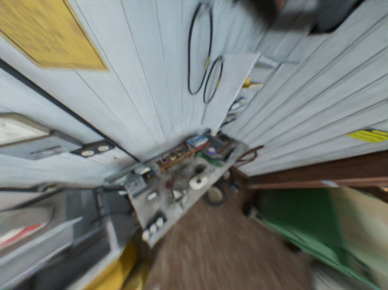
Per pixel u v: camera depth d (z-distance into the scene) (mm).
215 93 647
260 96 776
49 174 407
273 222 898
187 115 721
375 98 451
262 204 1154
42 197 474
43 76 223
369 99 463
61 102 272
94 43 232
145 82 368
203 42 389
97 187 694
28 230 323
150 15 252
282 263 933
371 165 514
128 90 352
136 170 566
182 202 608
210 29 344
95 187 690
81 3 188
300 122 696
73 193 483
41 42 191
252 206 1159
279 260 947
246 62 432
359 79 451
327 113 581
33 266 331
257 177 1355
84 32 211
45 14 174
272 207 1005
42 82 228
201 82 552
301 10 449
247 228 1122
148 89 395
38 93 215
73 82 257
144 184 624
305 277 879
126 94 359
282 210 891
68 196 453
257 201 1269
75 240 400
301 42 499
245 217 1207
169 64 372
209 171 827
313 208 697
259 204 1197
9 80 201
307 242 690
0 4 150
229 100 604
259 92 761
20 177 349
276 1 442
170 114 594
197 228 1084
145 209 573
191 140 891
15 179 344
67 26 195
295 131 750
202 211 1218
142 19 249
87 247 655
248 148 1204
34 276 572
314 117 628
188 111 690
